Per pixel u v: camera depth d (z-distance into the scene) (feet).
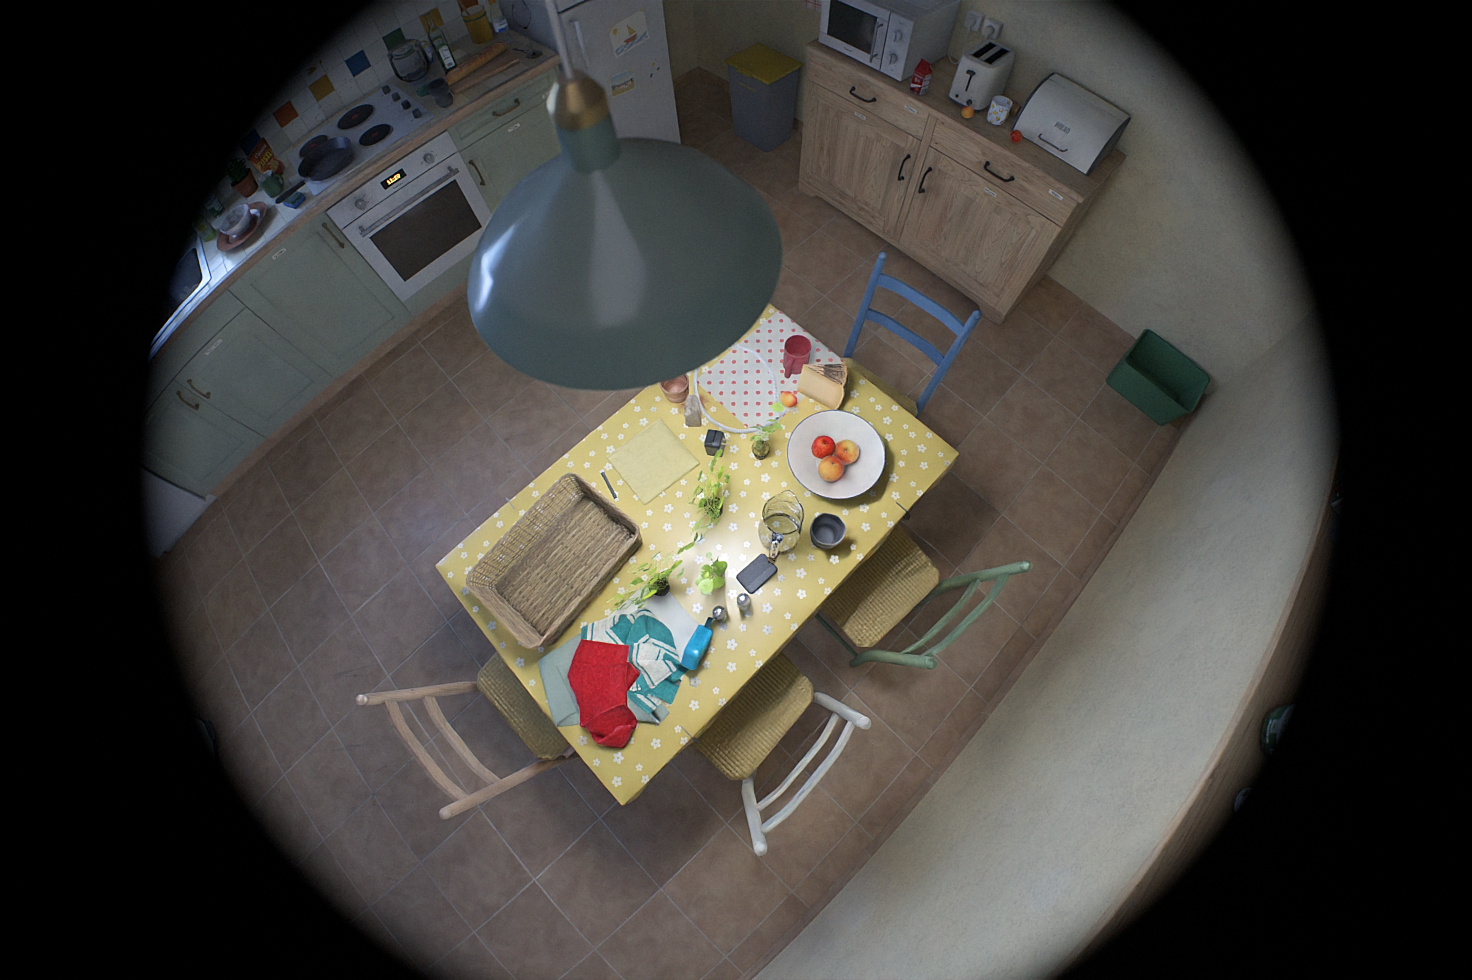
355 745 6.240
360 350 7.900
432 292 8.218
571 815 5.960
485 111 6.809
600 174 1.458
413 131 6.280
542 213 1.523
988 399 7.921
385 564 7.158
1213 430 6.391
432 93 6.177
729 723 5.024
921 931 3.666
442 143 6.550
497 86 6.565
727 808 5.976
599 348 1.587
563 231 1.504
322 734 6.280
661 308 1.569
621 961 5.329
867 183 8.313
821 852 5.766
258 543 7.306
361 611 6.909
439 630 6.809
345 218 6.258
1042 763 4.295
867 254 9.035
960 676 6.466
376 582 7.062
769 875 5.685
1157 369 7.894
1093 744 3.876
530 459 7.717
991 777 4.847
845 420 4.846
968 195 7.100
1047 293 8.675
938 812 5.150
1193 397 7.326
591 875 5.704
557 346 1.600
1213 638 3.507
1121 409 7.819
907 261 8.963
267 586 7.046
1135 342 7.514
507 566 4.566
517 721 5.038
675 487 4.881
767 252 1.771
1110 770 3.440
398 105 6.530
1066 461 7.514
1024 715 5.307
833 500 4.799
